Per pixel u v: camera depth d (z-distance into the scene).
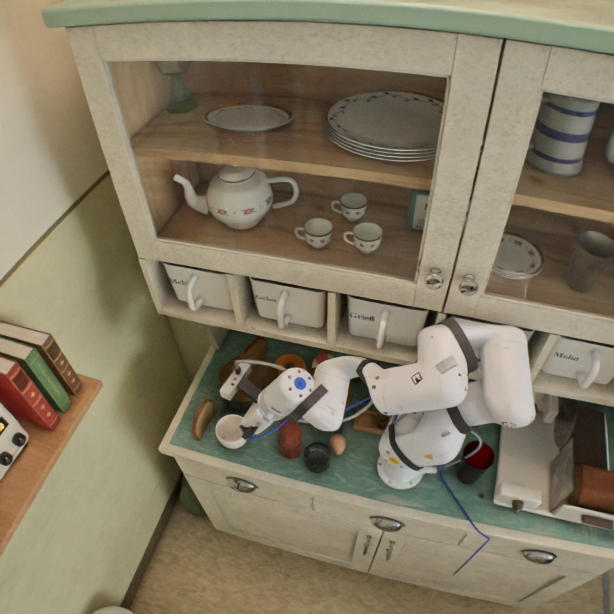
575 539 1.071
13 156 0.907
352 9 0.526
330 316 0.976
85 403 1.011
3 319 0.969
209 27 0.610
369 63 0.589
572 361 0.906
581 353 0.881
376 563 1.614
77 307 1.216
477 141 0.621
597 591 1.689
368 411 1.342
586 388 0.878
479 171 0.653
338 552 1.663
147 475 1.769
